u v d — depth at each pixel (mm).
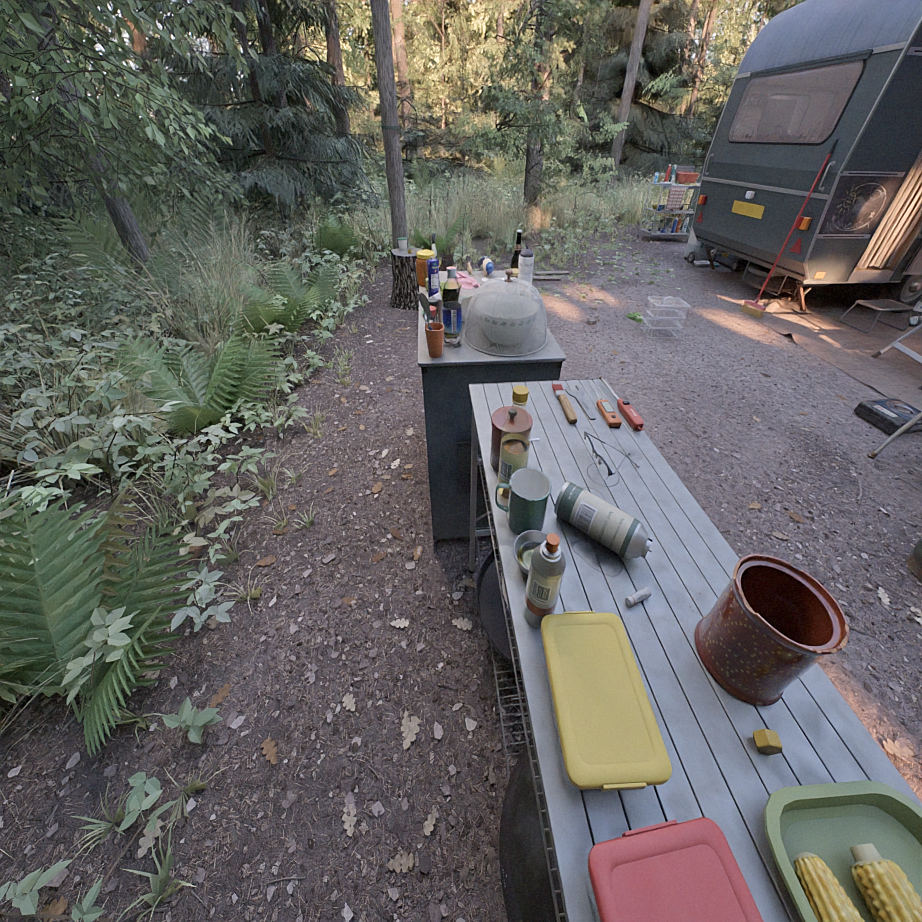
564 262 5678
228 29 2222
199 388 2295
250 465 1851
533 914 692
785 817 411
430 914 903
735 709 495
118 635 1104
